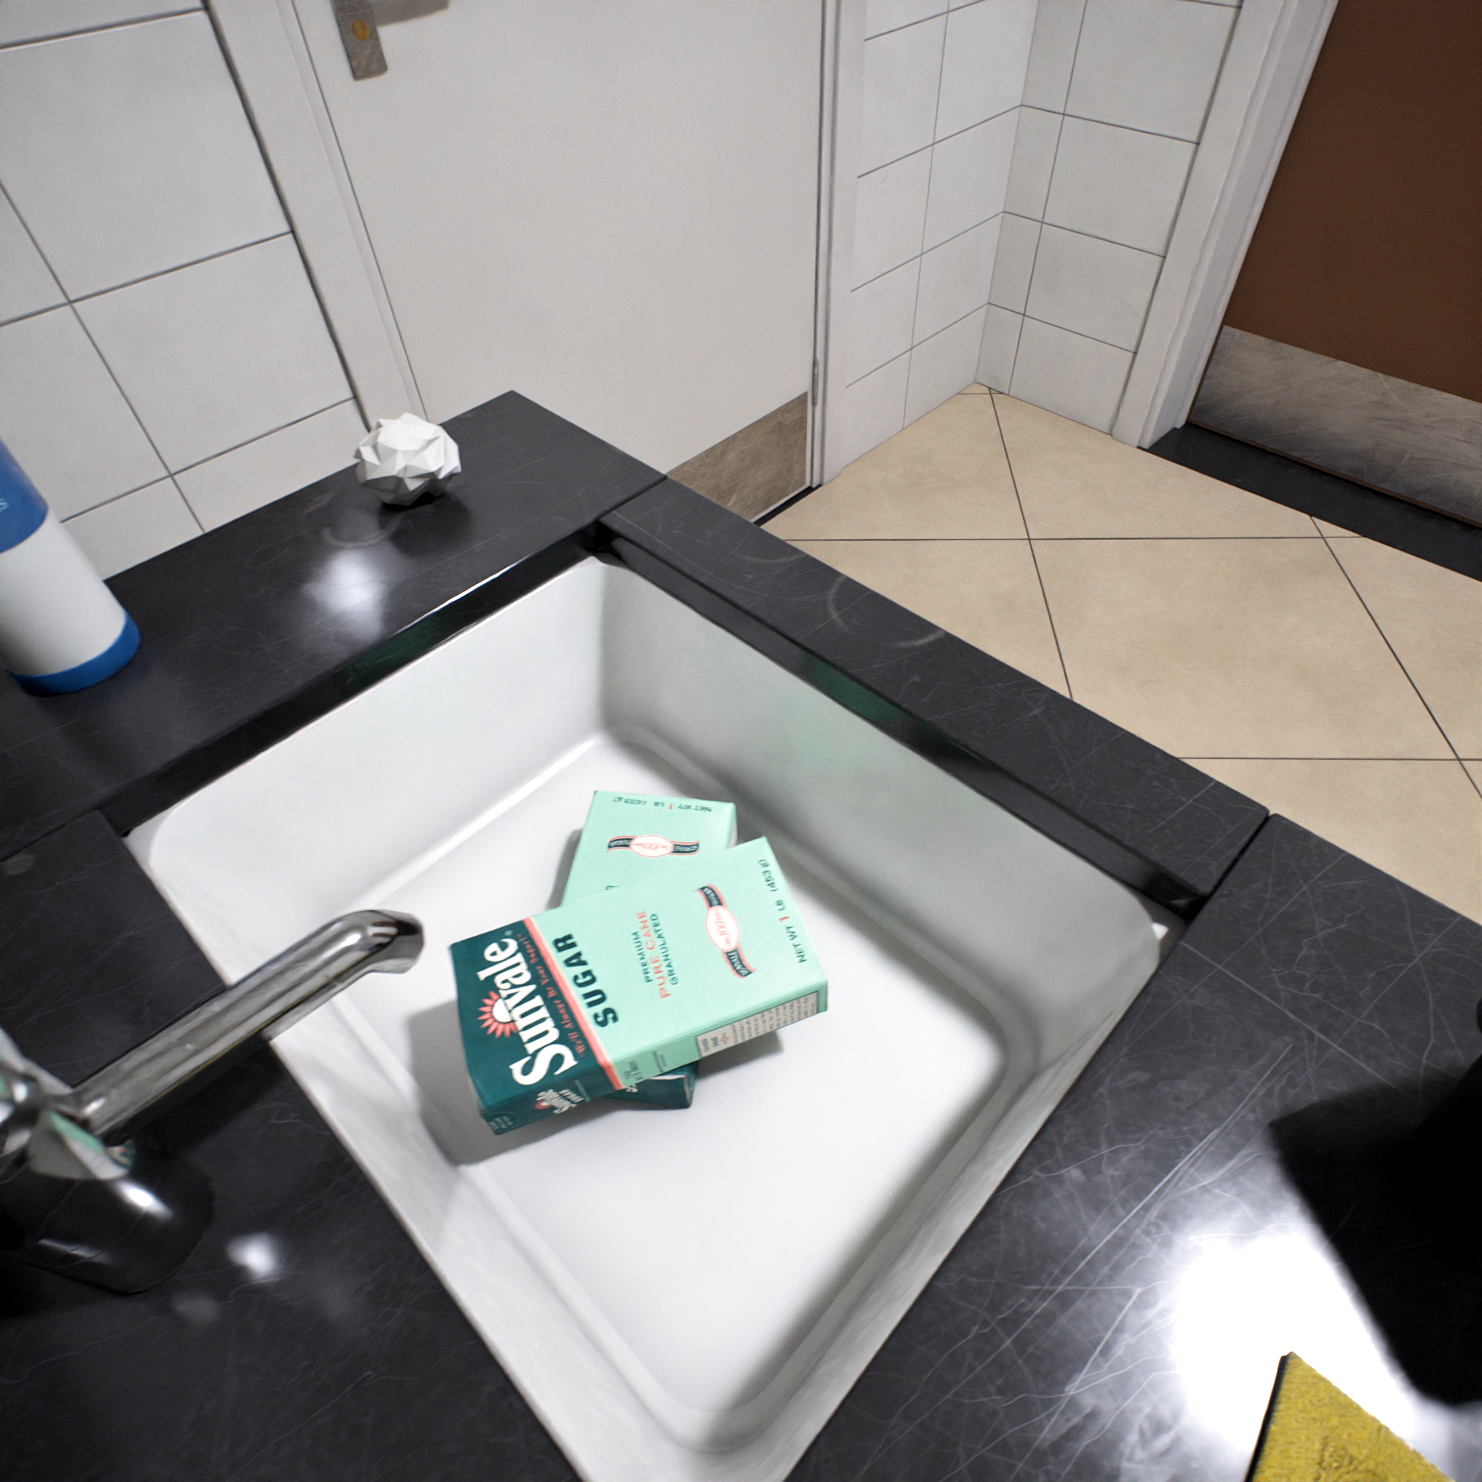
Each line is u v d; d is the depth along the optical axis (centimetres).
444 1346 29.8
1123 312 202.0
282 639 52.1
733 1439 39.8
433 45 107.6
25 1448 28.5
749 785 60.9
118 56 88.5
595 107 125.7
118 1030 37.1
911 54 162.8
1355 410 195.5
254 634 52.4
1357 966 37.5
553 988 45.4
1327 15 162.2
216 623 53.1
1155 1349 29.3
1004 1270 30.8
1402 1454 27.1
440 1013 53.2
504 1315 35.1
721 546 56.7
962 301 214.7
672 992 44.8
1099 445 217.7
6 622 45.9
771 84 144.8
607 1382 39.0
